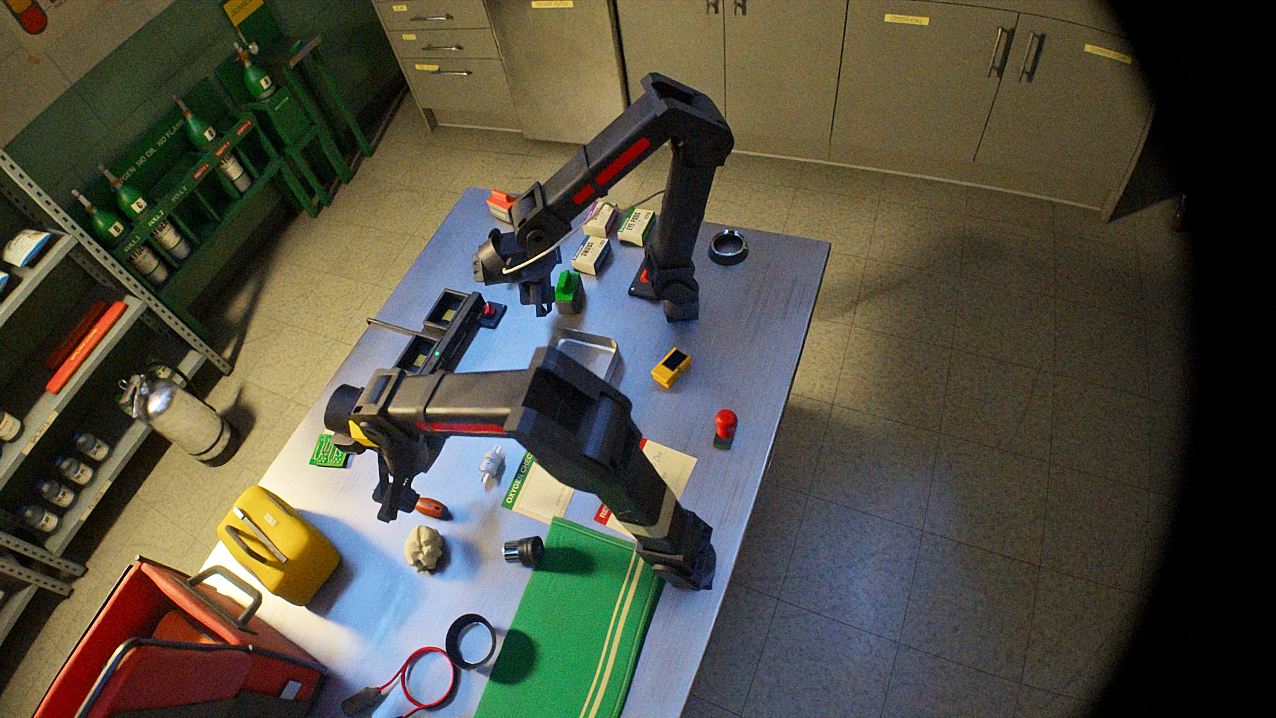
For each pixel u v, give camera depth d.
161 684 0.477
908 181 2.150
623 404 0.539
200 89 2.449
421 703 0.781
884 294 1.909
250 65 2.507
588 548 0.843
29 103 1.913
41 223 2.019
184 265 2.441
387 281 2.579
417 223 2.756
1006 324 1.729
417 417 0.586
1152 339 1.546
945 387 1.677
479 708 0.759
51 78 1.954
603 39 2.215
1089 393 1.533
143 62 2.232
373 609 0.876
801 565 1.521
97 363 1.998
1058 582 1.304
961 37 1.634
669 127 0.697
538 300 0.990
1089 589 1.266
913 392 1.698
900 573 1.439
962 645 1.303
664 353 0.999
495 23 2.375
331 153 2.952
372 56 3.277
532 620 0.807
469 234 1.303
